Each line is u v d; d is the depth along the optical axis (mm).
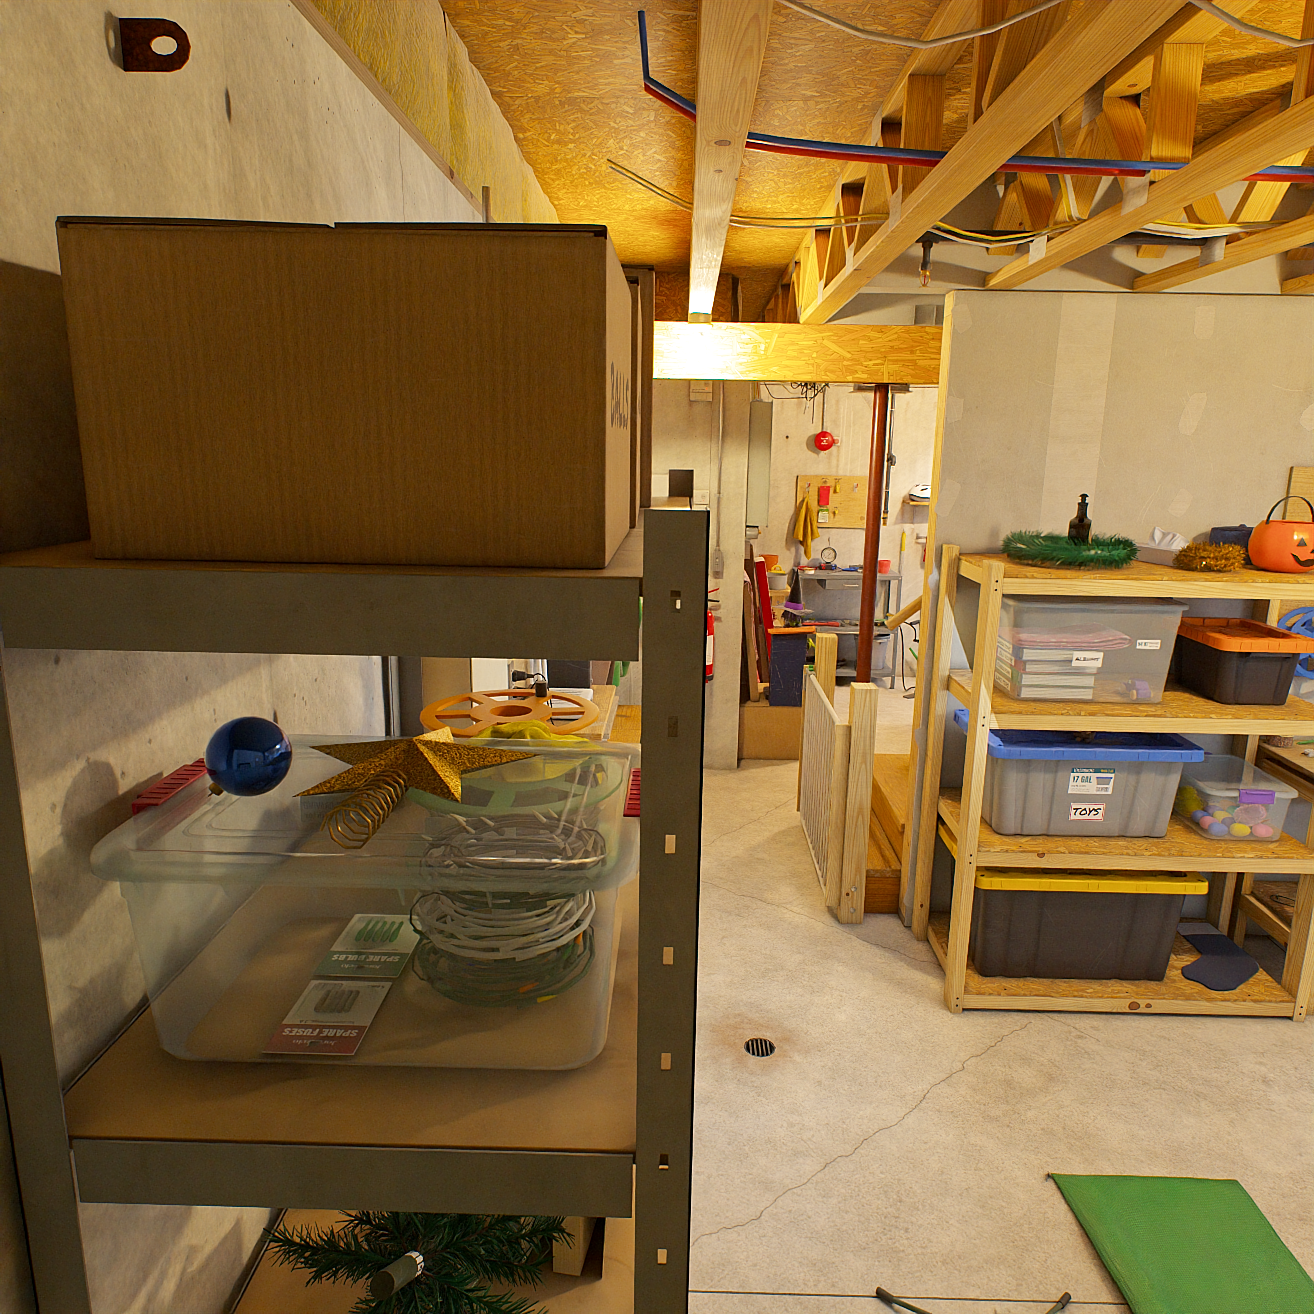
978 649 2937
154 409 573
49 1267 667
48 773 694
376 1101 689
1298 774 3258
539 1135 658
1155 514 3340
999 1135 2595
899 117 2485
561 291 554
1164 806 3094
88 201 726
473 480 578
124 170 771
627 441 773
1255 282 3151
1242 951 3411
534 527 584
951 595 3323
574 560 588
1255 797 3052
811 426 7367
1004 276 2970
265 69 1022
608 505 596
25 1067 632
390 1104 686
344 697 1305
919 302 4137
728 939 3597
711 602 5283
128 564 574
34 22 662
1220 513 3336
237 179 964
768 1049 2947
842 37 2097
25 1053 630
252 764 757
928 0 1916
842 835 3678
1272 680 3004
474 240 549
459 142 2102
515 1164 645
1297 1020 3138
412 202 1576
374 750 818
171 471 580
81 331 563
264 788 773
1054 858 3032
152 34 761
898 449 7394
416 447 574
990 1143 2565
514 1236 909
